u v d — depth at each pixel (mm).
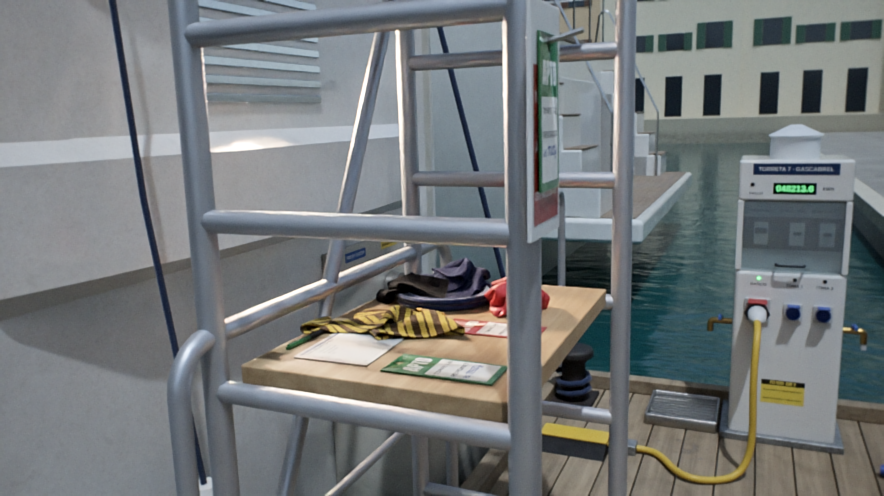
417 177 1883
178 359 1158
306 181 2231
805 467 2719
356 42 2650
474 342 1342
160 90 1791
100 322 1657
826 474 2662
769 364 2887
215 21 1103
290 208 2160
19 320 1471
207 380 1222
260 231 1129
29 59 1464
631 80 1623
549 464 2806
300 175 2199
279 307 1375
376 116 2815
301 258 2389
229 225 1148
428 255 3351
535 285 961
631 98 1631
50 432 1549
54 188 1484
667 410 3179
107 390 1684
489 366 1202
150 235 1553
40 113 1493
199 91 1143
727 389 3321
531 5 845
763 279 2840
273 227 1113
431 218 1014
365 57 2715
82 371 1617
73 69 1560
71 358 1589
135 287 1747
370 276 1701
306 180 2231
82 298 1609
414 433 1077
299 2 2298
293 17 1036
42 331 1520
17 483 1483
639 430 3081
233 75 2038
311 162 2252
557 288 1738
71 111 1560
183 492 1174
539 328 979
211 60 1941
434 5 944
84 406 1627
